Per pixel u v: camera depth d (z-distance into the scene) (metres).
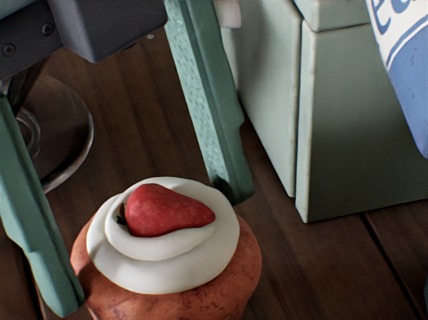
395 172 0.582
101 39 0.410
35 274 0.483
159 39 0.706
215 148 0.503
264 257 0.571
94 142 0.636
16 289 0.558
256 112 0.626
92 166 0.622
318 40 0.522
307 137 0.556
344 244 0.577
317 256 0.571
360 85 0.544
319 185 0.574
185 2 0.464
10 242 0.581
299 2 0.529
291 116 0.568
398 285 0.557
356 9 0.518
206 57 0.478
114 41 0.413
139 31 0.417
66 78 0.678
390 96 0.553
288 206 0.598
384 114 0.558
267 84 0.595
